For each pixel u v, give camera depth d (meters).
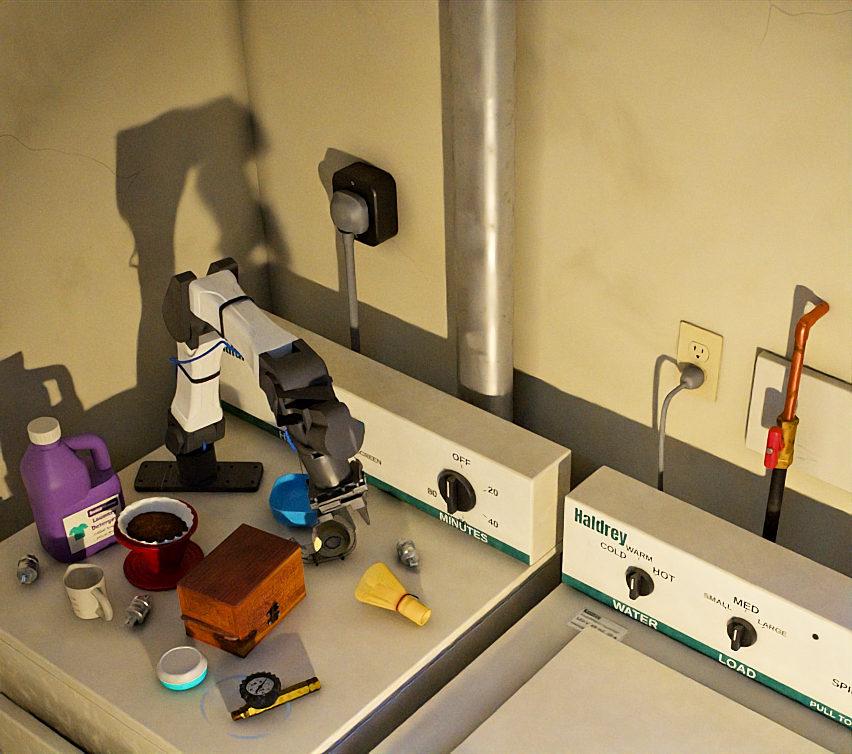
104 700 1.890
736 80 1.749
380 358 2.464
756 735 1.857
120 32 2.056
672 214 1.918
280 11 2.167
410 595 2.075
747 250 1.874
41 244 2.095
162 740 1.839
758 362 1.936
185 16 2.142
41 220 2.077
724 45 1.734
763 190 1.810
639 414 2.154
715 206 1.868
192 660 1.914
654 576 1.974
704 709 1.890
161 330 2.370
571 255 2.068
